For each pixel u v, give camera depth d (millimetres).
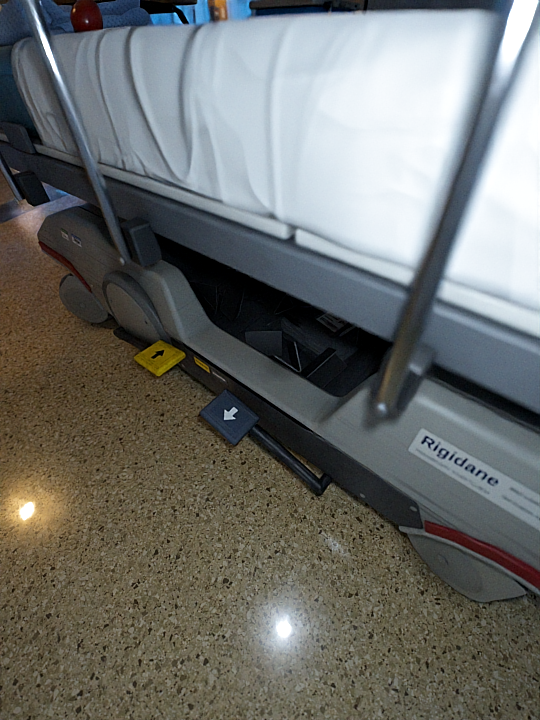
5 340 1062
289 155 234
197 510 682
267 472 742
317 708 472
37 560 611
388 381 228
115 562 612
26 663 503
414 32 163
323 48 188
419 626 542
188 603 567
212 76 242
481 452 356
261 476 735
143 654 516
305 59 195
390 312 248
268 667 506
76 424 832
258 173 265
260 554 623
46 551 623
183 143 302
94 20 560
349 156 205
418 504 443
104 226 736
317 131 209
